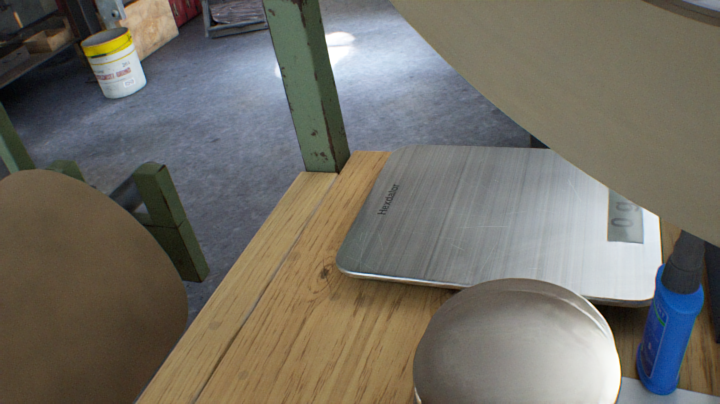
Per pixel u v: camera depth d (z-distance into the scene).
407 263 0.403
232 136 2.661
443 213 0.441
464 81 2.728
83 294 0.174
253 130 2.674
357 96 2.782
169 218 0.226
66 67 4.000
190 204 2.252
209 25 3.787
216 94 3.096
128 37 3.215
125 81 3.267
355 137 2.462
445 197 0.457
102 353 0.175
